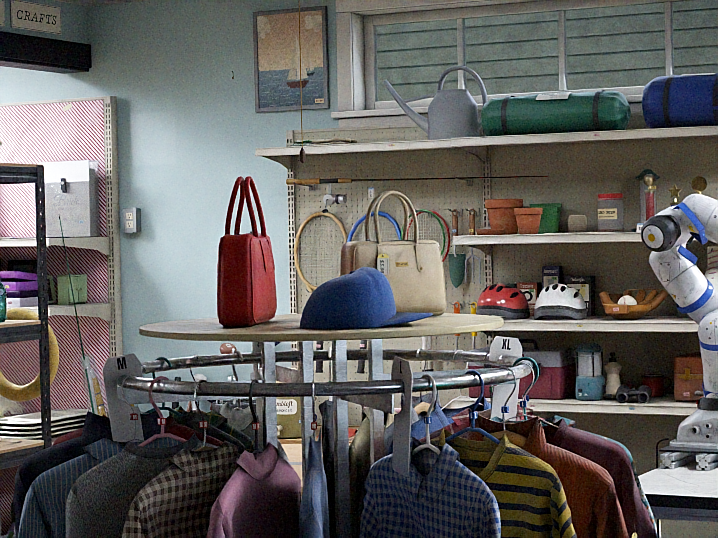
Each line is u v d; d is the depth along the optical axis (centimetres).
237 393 314.7
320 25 730.2
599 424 676.2
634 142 665.9
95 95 786.0
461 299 701.3
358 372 703.8
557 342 683.1
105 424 356.2
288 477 329.9
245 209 751.9
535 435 329.8
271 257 354.5
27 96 803.5
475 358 379.3
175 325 354.0
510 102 658.2
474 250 698.0
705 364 483.8
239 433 375.7
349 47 724.6
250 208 345.2
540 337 686.2
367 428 384.5
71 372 790.2
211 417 381.4
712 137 651.9
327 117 732.1
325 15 728.2
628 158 667.2
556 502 309.8
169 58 767.2
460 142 658.2
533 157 685.0
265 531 317.3
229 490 299.5
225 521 296.0
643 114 637.7
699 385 625.9
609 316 666.6
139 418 341.6
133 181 778.1
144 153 774.9
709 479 453.2
